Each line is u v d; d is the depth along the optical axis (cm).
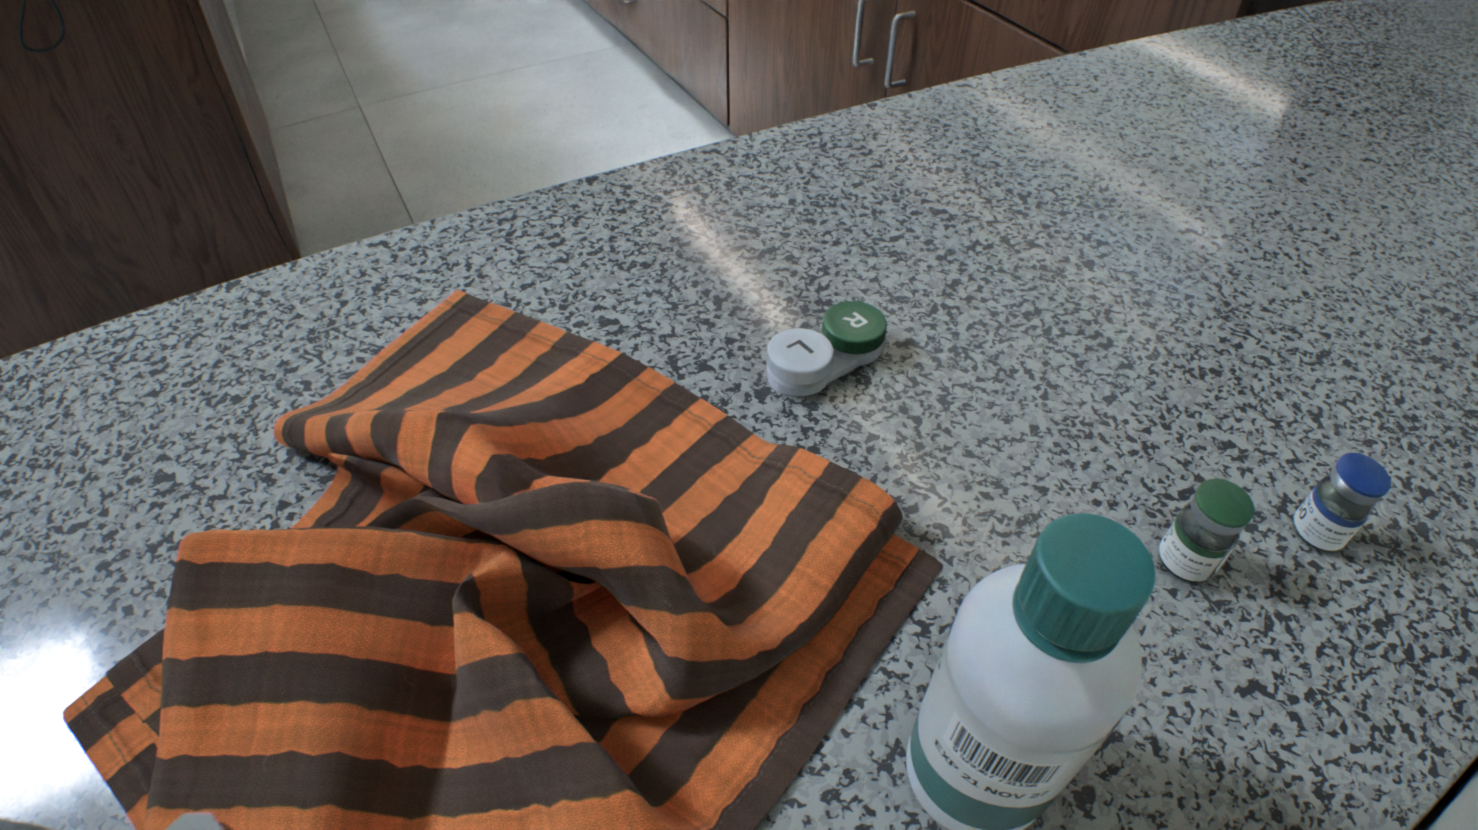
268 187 142.3
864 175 49.7
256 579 25.6
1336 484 29.7
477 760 24.9
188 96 125.5
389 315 40.0
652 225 45.6
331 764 22.9
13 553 29.8
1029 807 21.8
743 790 25.0
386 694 25.0
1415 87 63.4
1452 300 43.3
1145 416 36.5
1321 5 75.4
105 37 113.5
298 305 40.4
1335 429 36.2
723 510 31.9
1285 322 41.3
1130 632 19.1
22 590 28.7
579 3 268.3
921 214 47.0
